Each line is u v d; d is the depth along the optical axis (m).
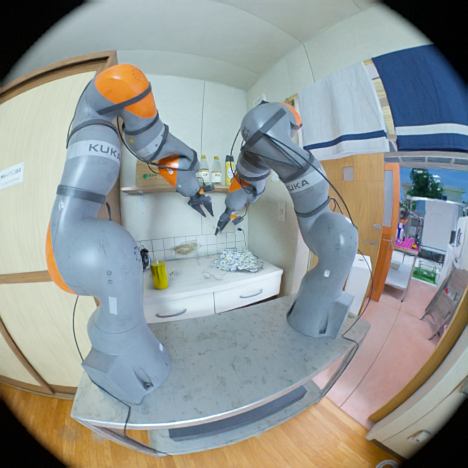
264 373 0.354
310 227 0.496
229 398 0.278
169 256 1.095
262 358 0.410
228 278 0.838
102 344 0.228
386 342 0.928
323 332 0.473
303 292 0.534
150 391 0.264
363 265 0.895
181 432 0.373
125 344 0.257
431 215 1.741
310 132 0.605
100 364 0.198
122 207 0.890
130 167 0.857
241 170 0.576
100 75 0.148
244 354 0.430
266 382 0.322
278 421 0.491
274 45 0.501
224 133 1.090
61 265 0.179
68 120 0.297
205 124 1.009
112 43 0.283
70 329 0.435
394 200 1.319
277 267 0.977
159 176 0.786
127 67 0.166
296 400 0.586
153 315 0.642
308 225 0.501
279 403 0.547
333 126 0.496
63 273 0.182
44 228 0.346
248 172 0.561
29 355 0.262
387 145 0.336
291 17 0.253
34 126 0.205
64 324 0.418
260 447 0.389
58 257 0.177
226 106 1.037
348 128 0.429
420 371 0.231
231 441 0.389
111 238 0.237
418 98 0.144
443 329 0.525
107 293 0.229
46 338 0.354
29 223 0.300
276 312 0.645
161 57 0.554
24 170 0.239
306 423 0.497
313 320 0.484
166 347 0.438
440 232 1.559
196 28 0.363
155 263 0.694
